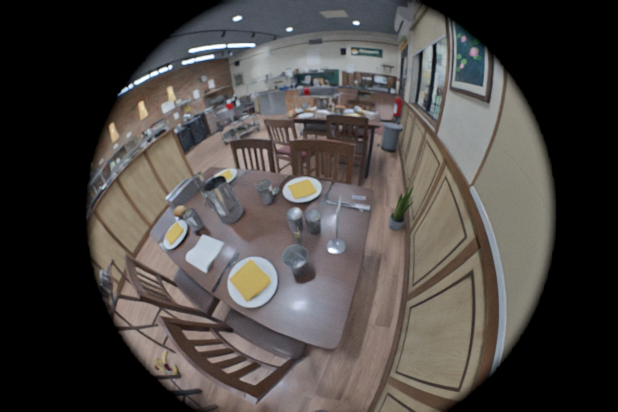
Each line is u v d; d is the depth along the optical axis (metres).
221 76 3.750
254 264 0.513
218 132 4.330
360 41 2.598
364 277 1.214
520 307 0.105
